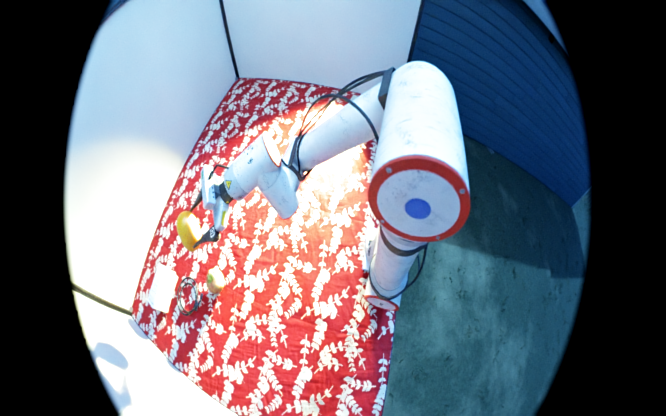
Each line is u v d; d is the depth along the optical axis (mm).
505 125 1924
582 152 1161
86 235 313
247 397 509
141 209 642
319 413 505
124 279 527
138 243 629
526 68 1255
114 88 376
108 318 347
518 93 1521
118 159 470
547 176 1973
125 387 197
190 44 752
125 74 414
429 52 1797
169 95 712
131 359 310
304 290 694
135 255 608
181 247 728
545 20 639
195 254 721
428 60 1872
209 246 743
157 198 750
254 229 789
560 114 1215
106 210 425
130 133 517
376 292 480
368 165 950
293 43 1050
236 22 970
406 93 197
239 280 694
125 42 360
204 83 961
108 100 359
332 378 562
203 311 624
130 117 499
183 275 675
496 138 2138
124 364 260
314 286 702
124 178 518
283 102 1146
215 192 420
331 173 921
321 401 525
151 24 462
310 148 458
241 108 1128
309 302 676
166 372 424
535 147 1823
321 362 586
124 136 485
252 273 710
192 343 562
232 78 1237
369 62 1037
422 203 176
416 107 175
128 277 554
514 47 1207
